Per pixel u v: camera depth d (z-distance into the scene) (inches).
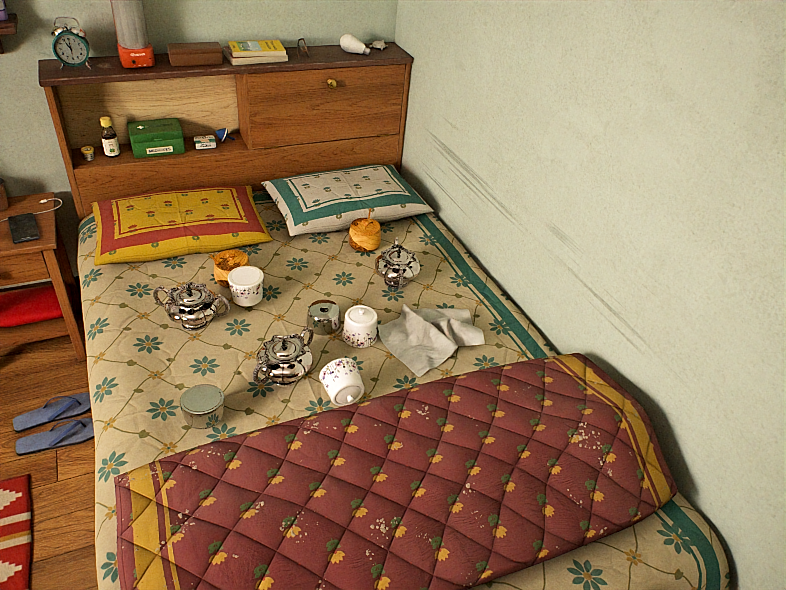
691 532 52.96
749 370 48.20
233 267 71.76
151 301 70.62
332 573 43.16
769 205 44.07
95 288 71.51
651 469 53.01
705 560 51.42
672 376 55.64
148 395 59.51
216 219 77.88
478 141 77.74
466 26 75.19
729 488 52.19
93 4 75.45
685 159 49.86
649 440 54.09
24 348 90.10
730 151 46.06
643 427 54.37
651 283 55.80
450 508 47.46
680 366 54.55
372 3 89.12
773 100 42.34
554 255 68.03
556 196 65.74
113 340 64.80
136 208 77.87
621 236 58.10
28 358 88.65
